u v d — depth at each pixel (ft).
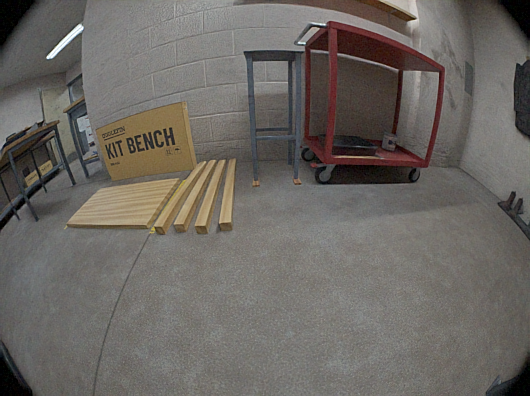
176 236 2.134
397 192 2.883
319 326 1.198
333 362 0.916
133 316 1.161
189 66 2.906
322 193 2.904
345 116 3.760
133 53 2.393
